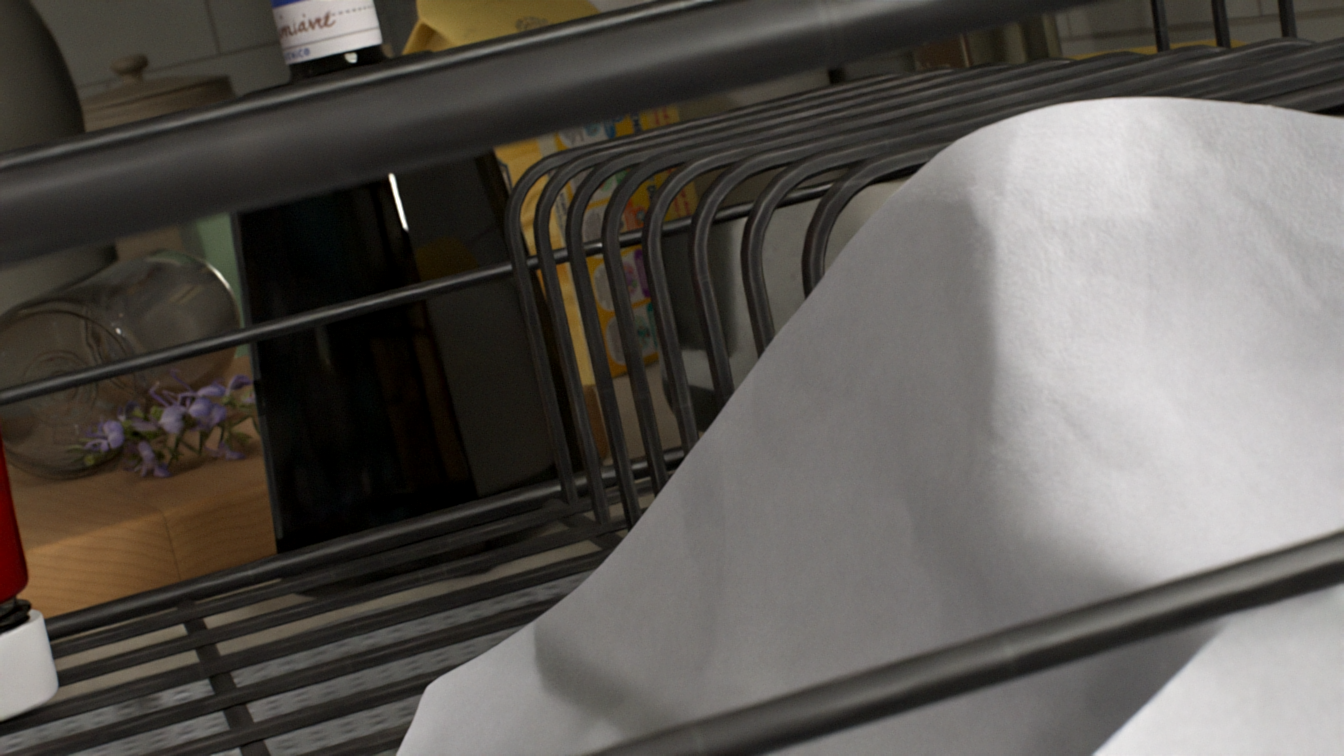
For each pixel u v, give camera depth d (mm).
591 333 512
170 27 1753
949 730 310
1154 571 282
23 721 495
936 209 312
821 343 333
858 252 327
